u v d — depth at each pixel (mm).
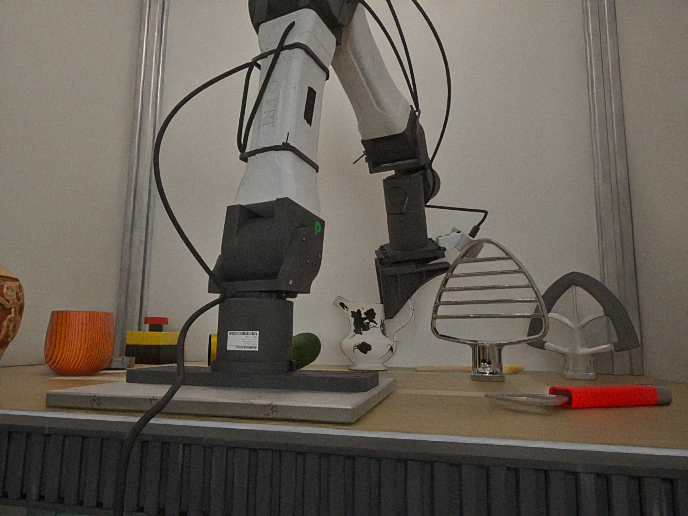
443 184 891
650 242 702
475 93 903
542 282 827
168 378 396
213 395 327
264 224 427
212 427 291
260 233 422
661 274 667
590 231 822
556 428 288
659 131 663
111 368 725
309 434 274
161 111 1055
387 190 720
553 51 882
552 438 258
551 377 683
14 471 286
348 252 913
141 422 250
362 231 913
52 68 822
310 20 472
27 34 775
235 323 394
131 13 1028
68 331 578
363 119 664
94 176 912
